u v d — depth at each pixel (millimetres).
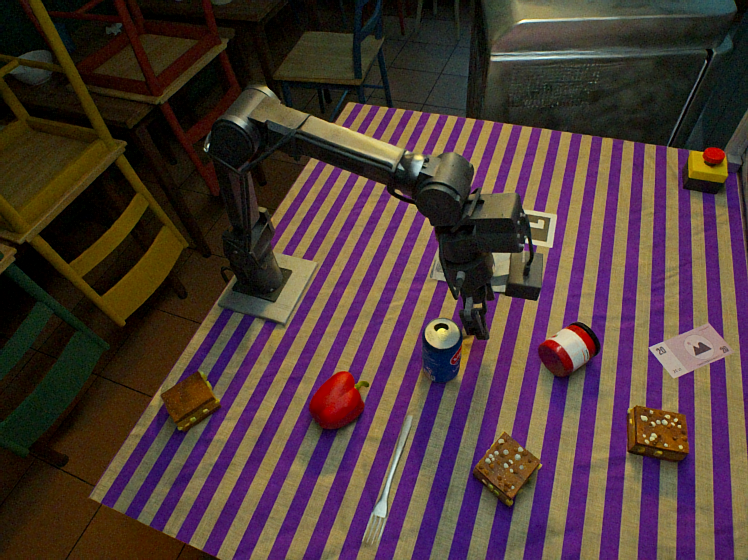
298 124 594
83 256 1353
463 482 722
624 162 1111
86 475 1589
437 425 778
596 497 692
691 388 776
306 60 2206
